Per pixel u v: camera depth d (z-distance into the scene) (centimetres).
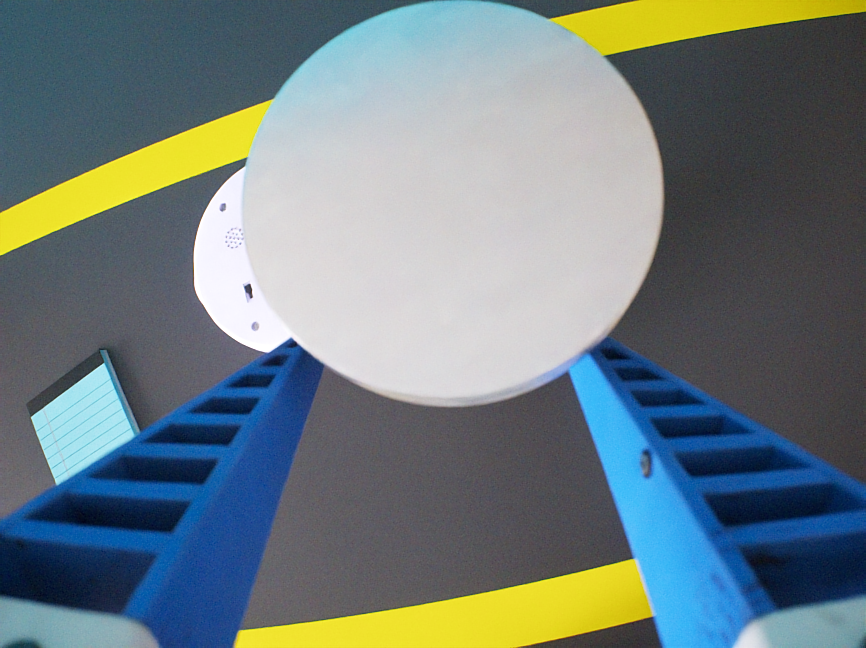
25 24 37.5
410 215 7.9
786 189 28.2
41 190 34.9
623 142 7.6
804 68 28.7
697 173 29.0
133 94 34.6
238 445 6.5
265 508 7.0
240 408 7.9
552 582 27.7
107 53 35.5
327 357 7.9
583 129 7.7
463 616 28.1
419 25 8.3
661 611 5.6
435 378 7.6
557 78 7.9
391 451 29.6
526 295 7.6
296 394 8.8
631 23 30.4
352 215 8.1
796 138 28.4
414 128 8.1
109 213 33.8
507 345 7.6
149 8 35.4
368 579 29.0
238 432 6.8
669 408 7.1
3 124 36.4
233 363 31.4
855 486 5.1
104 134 34.6
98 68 35.5
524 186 7.8
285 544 29.8
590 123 7.7
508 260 7.7
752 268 28.0
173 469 6.4
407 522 29.1
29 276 34.3
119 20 35.8
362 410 30.1
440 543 28.7
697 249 28.6
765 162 28.5
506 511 28.5
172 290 32.5
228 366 31.4
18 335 33.9
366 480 29.6
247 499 6.4
